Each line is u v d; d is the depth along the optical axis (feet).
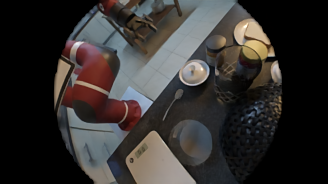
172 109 1.203
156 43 6.260
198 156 0.862
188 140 0.953
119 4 1.254
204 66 1.063
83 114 1.046
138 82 5.645
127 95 2.405
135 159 1.097
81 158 1.959
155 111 1.285
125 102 2.020
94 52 1.143
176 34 5.838
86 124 3.041
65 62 1.010
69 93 1.075
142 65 6.023
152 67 5.623
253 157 0.442
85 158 2.055
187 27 5.700
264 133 0.439
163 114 1.226
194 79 1.035
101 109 1.234
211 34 1.367
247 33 1.045
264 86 0.599
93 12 7.427
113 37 9.488
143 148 1.107
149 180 0.954
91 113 1.108
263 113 0.490
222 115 0.969
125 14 1.258
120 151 1.280
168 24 6.539
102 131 3.433
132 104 2.169
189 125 0.987
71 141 1.975
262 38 0.946
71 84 3.889
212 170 0.833
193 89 1.187
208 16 5.389
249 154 0.463
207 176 0.829
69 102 1.086
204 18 5.449
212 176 0.813
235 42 1.178
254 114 0.518
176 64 5.023
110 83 1.263
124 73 6.463
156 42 6.298
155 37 6.544
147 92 5.126
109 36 9.508
